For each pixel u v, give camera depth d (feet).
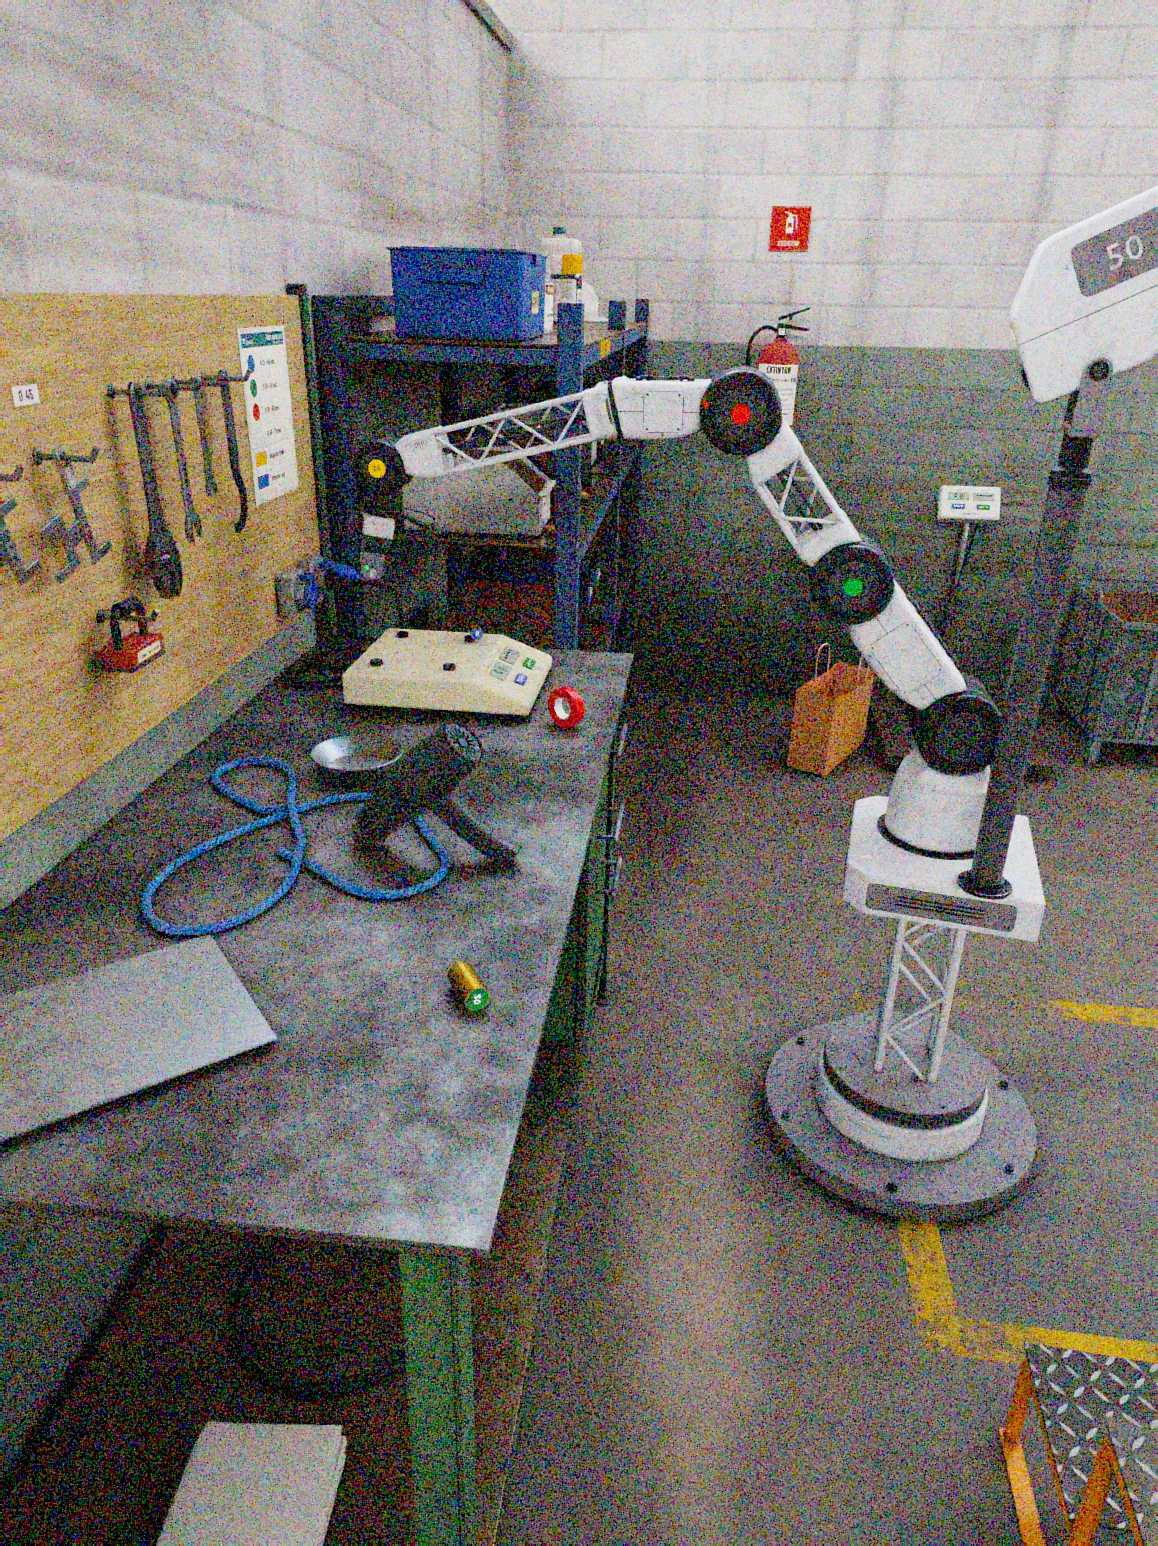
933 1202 6.628
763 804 12.094
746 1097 7.663
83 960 4.014
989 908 5.942
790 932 9.665
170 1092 3.373
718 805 12.042
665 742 13.705
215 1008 3.698
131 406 4.681
